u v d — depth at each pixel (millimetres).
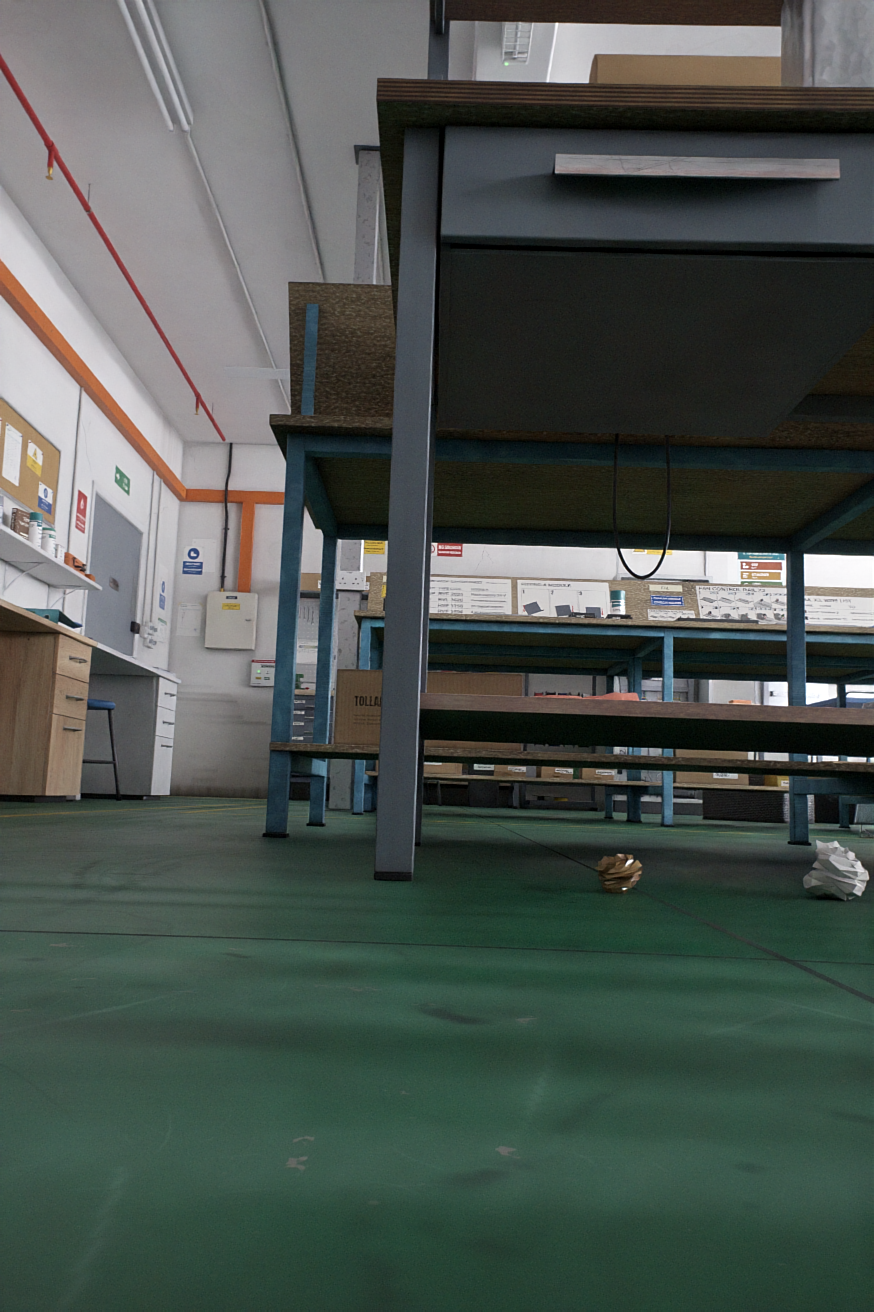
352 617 4719
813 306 1248
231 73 4559
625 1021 422
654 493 2308
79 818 2566
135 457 7946
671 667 4043
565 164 1104
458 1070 337
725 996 486
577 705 1131
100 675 5958
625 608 4665
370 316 2093
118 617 7660
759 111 1120
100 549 7209
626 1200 234
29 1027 377
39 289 6015
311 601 9079
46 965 504
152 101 4765
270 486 9314
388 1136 270
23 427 5807
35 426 6007
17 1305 180
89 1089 304
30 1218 214
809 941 701
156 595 8653
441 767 4330
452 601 4678
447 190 1138
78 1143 259
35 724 4318
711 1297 191
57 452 6321
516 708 1131
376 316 2092
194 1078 318
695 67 1739
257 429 8978
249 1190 232
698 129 1151
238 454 9358
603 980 515
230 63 4498
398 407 1117
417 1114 290
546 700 1132
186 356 7520
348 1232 212
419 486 1105
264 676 9006
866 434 1949
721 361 1407
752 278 1186
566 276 1194
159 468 8352
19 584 5849
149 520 8375
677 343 1357
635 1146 270
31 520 5454
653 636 4066
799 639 2606
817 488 2234
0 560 5590
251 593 9058
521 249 1184
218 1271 193
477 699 1133
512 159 1142
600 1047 376
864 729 1187
